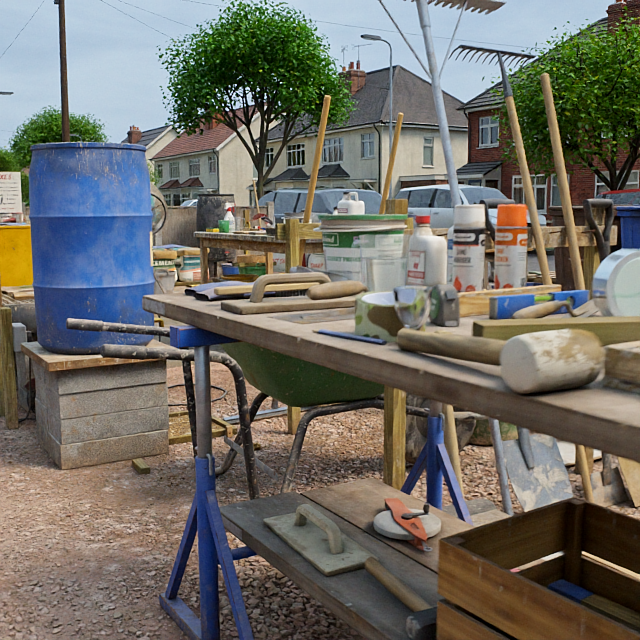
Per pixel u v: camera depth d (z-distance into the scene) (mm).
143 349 2235
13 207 10114
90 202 2999
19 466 3123
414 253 1925
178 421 3745
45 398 3247
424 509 1798
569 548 1421
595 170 17517
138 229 3136
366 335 1247
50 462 3166
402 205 2394
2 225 4750
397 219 1985
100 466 3127
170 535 2461
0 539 2410
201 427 1700
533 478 2514
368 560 1565
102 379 3108
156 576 2175
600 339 1177
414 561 1635
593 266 2878
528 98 16497
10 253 4739
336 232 1991
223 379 4743
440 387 1000
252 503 1967
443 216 18613
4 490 2843
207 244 6094
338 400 2681
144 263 3185
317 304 1631
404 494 2024
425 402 3053
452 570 1238
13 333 3590
